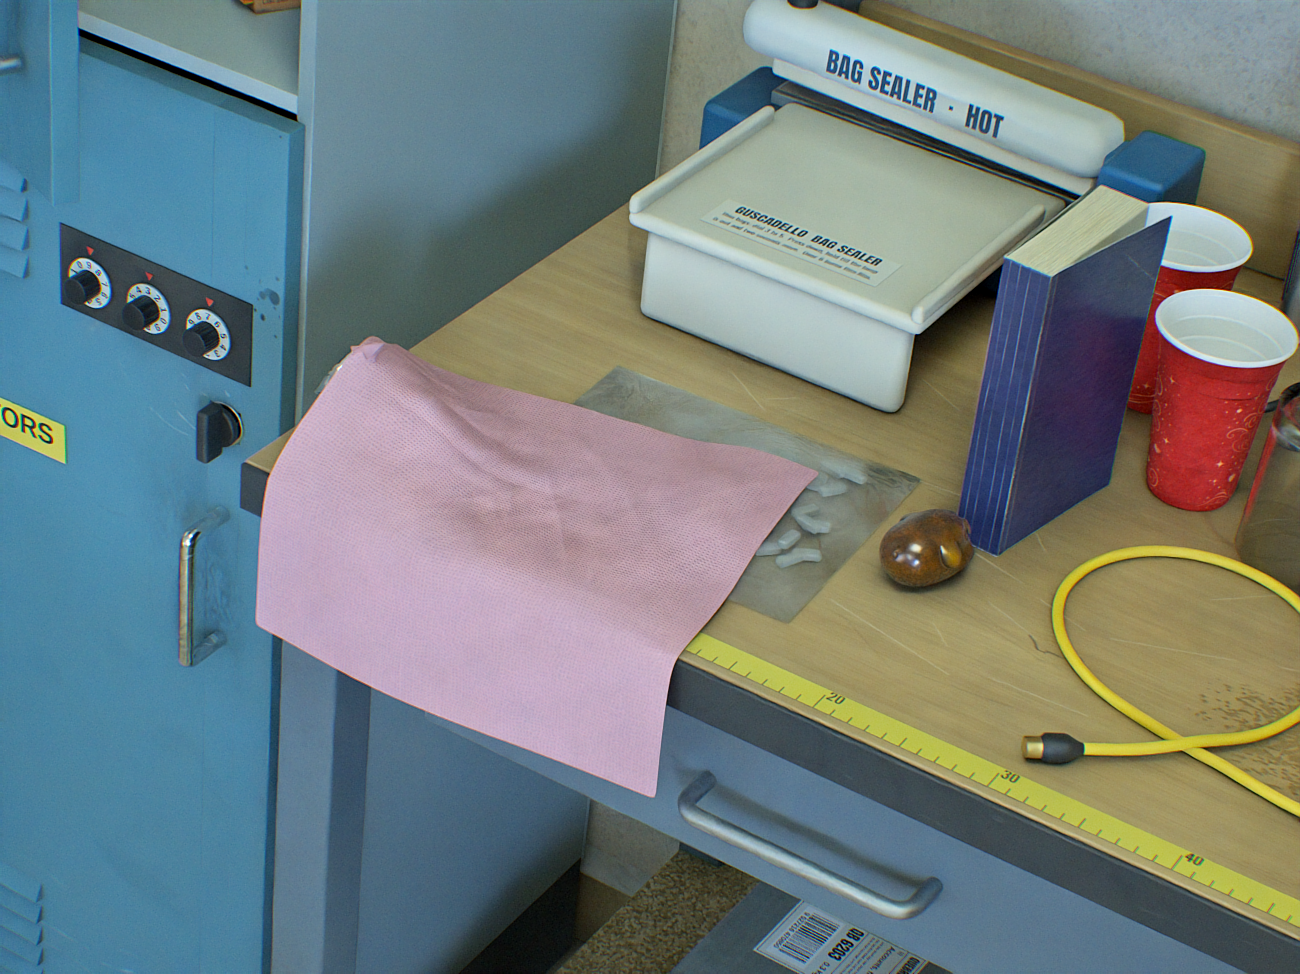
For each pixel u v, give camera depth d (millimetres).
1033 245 1601
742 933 2272
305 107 1802
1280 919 1443
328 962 1892
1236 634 1634
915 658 1588
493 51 1956
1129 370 1697
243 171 1825
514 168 2038
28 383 2017
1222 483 1720
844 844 1623
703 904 2408
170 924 2194
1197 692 1587
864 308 1750
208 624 2026
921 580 1625
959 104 1877
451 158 1961
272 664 2010
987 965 1606
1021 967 1593
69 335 1974
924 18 2038
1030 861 1497
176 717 2086
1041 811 1493
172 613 2040
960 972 1618
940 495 1720
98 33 1867
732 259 1786
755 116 1910
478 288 2057
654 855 2568
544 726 1620
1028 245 1600
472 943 2457
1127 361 1690
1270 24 1933
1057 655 1603
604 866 2598
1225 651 1620
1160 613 1644
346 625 1669
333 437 1671
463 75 1935
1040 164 1877
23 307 1986
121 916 2221
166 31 1856
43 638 2128
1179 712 1571
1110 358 1672
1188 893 1453
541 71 2021
